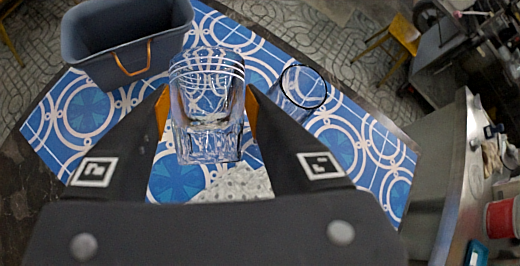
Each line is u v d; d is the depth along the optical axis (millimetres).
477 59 990
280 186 89
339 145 470
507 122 1102
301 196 55
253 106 134
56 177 301
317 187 68
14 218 245
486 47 895
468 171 441
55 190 293
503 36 921
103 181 58
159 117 118
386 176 479
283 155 87
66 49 244
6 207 243
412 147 538
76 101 350
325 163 78
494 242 406
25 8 1036
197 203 50
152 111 108
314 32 1635
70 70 363
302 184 71
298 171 76
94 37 329
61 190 298
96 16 296
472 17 954
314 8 1748
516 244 403
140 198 79
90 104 358
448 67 1185
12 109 859
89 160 64
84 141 335
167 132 385
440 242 385
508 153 561
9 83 886
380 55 1787
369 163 477
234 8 1508
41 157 298
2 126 808
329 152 85
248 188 367
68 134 329
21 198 263
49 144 311
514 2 690
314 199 54
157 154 368
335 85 525
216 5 515
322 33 1657
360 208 52
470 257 341
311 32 1625
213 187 359
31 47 998
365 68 1662
